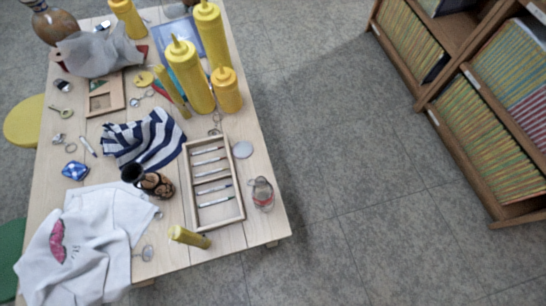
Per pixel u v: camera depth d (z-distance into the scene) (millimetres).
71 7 1783
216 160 690
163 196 617
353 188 1201
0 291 766
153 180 580
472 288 1018
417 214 1147
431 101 1296
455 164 1253
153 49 889
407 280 1031
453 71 1090
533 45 809
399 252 1077
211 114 769
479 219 1136
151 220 632
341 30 1671
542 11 747
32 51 1598
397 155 1275
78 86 818
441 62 1200
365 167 1247
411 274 1041
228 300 1003
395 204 1167
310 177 1226
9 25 1704
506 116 927
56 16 785
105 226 621
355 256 1071
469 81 1066
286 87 1466
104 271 569
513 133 916
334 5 1782
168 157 703
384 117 1374
